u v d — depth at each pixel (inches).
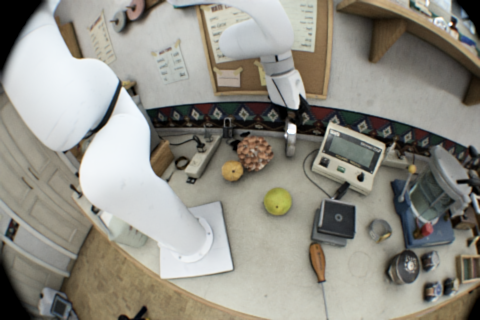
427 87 9.75
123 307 28.80
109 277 35.78
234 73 17.89
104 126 5.94
